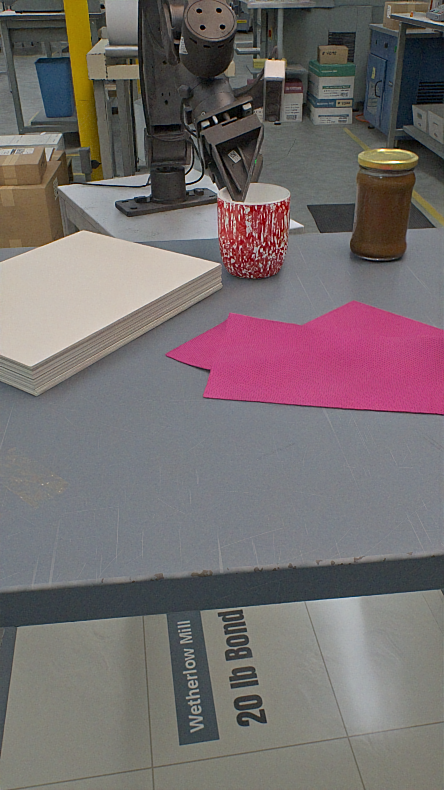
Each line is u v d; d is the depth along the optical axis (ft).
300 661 3.563
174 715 3.316
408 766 3.089
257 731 3.241
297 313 2.379
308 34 19.466
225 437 1.758
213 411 1.862
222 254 2.645
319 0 18.921
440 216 12.043
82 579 1.356
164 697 3.398
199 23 2.499
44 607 1.371
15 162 9.186
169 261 2.551
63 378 2.006
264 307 2.425
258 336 2.201
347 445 1.722
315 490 1.576
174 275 2.434
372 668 3.522
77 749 3.178
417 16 13.730
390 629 3.727
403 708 3.330
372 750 3.155
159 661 3.575
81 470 1.650
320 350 2.094
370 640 3.668
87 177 10.512
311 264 2.768
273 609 3.854
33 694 3.422
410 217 11.964
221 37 2.496
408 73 15.523
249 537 1.449
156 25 3.508
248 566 1.379
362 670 3.513
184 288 2.378
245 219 2.491
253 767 3.095
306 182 14.057
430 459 1.668
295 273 2.689
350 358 2.049
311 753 3.146
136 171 13.695
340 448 1.711
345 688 3.427
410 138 16.287
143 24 3.513
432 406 1.860
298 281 2.620
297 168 15.039
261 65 19.023
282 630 3.731
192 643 3.668
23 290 2.339
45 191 9.153
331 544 1.428
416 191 13.392
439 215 12.092
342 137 17.681
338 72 18.524
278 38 18.018
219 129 2.611
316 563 1.387
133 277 2.424
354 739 3.201
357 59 19.893
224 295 2.518
